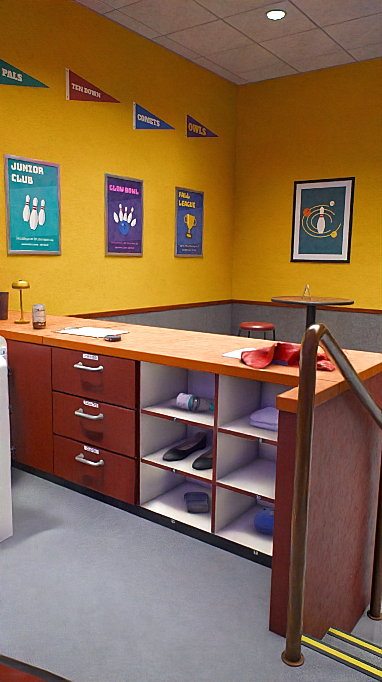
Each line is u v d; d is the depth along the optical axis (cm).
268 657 148.6
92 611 166.5
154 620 162.9
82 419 239.2
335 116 552.9
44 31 398.5
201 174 575.5
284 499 151.3
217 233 612.1
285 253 603.0
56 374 246.3
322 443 161.2
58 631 157.4
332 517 175.5
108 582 181.5
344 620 198.2
